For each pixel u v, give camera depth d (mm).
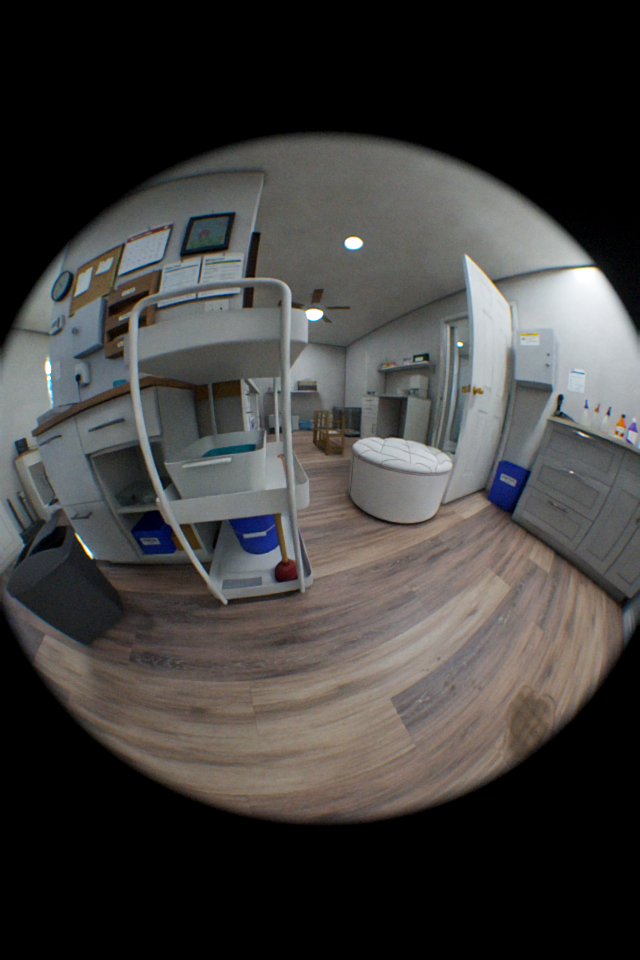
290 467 340
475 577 588
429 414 2084
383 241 620
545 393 651
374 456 975
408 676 293
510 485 999
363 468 1052
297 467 562
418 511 955
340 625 494
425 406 2009
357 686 290
